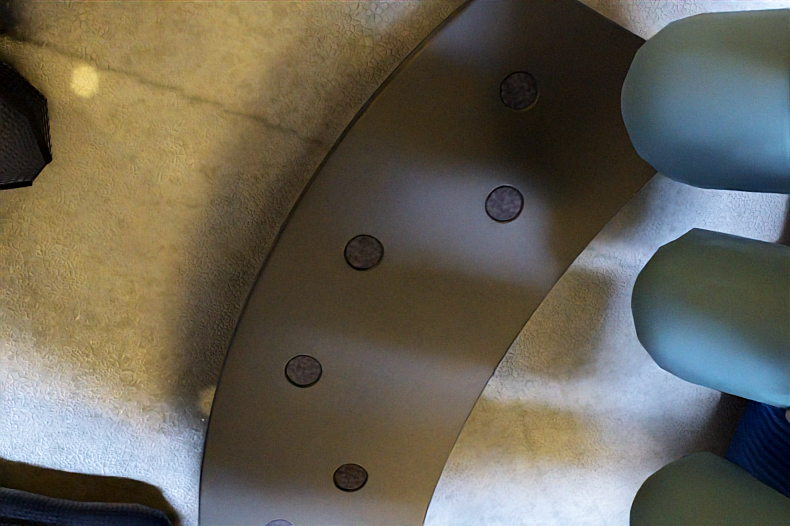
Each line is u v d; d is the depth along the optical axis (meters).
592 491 0.196
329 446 0.163
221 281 0.166
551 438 0.188
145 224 0.160
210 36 0.148
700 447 0.194
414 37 0.152
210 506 0.166
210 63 0.150
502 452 0.188
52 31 0.144
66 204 0.156
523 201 0.148
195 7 0.146
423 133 0.141
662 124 0.094
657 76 0.094
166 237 0.161
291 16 0.148
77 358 0.169
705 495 0.109
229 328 0.170
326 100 0.154
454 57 0.137
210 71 0.150
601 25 0.138
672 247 0.115
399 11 0.150
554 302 0.175
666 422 0.190
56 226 0.158
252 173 0.158
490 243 0.150
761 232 0.174
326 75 0.153
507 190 0.147
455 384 0.161
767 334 0.101
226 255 0.164
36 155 0.137
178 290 0.165
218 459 0.161
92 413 0.174
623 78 0.141
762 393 0.105
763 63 0.085
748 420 0.176
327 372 0.157
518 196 0.148
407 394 0.160
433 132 0.142
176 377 0.173
